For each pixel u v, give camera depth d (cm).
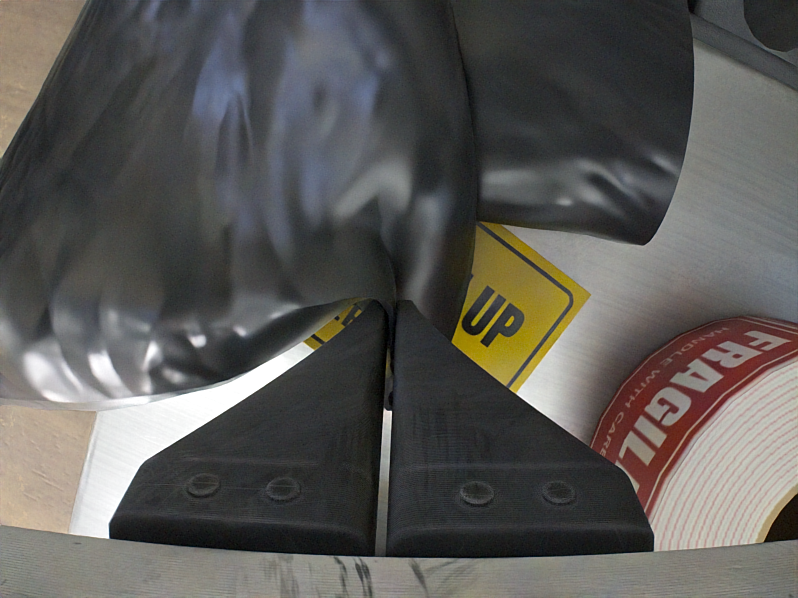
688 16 16.4
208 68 15.7
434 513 7.6
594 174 14.8
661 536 12.5
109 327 13.9
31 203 17.0
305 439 9.0
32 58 25.1
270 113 14.6
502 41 15.5
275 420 9.5
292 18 14.5
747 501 12.4
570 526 7.3
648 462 13.5
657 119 14.7
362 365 11.3
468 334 17.4
